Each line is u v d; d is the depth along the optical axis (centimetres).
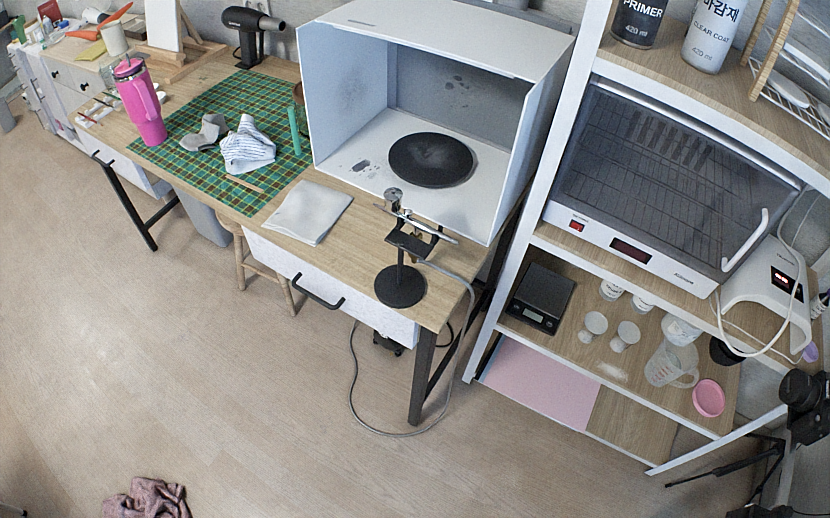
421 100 100.4
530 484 120.8
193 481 116.0
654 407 95.1
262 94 111.2
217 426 127.7
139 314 150.6
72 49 131.8
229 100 109.6
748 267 65.9
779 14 50.0
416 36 64.1
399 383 140.4
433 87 95.7
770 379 108.0
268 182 89.3
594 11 44.9
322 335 150.0
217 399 133.2
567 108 57.1
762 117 43.4
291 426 129.7
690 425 91.7
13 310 146.2
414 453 126.5
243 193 87.2
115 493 107.2
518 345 137.8
